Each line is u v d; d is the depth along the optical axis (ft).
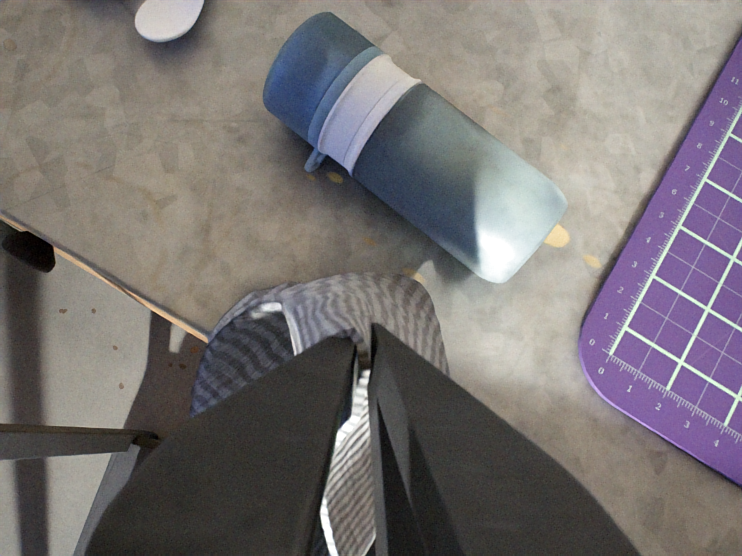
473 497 0.234
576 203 0.859
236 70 0.873
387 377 0.354
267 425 0.264
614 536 0.220
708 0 0.949
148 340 3.537
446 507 0.226
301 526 0.204
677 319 0.817
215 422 0.258
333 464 0.442
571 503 0.237
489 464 0.259
